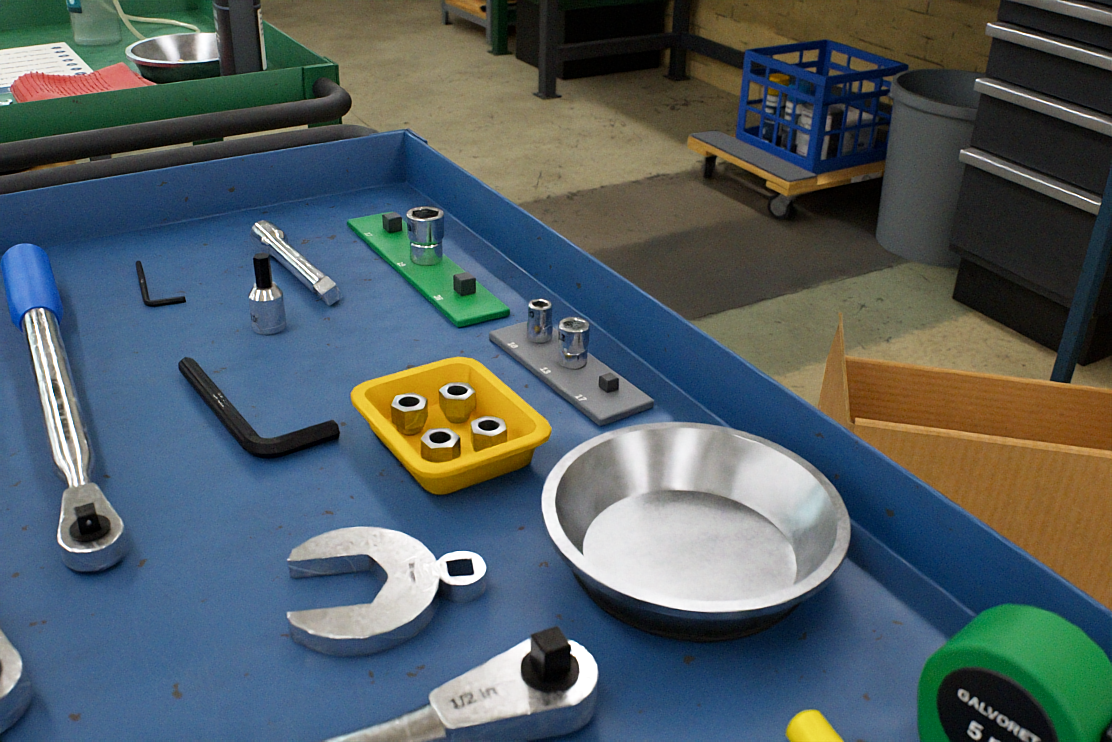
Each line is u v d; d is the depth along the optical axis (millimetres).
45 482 586
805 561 533
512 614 510
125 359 704
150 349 716
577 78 4255
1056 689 388
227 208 920
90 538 519
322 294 769
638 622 499
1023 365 2359
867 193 3251
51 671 468
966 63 3196
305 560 522
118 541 524
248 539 551
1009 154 2325
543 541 557
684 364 680
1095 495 1556
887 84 3121
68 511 538
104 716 447
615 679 476
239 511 570
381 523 566
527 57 4417
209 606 507
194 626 496
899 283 2705
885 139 3260
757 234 2948
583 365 700
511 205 830
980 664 408
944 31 3236
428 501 583
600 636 499
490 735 431
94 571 525
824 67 3313
